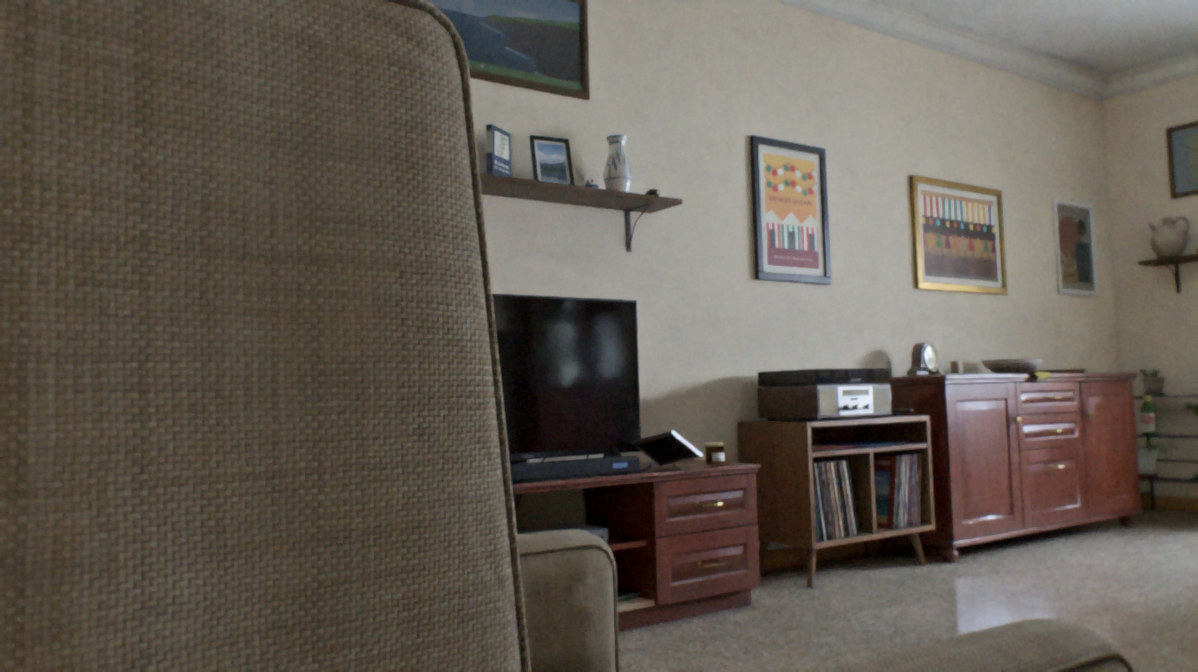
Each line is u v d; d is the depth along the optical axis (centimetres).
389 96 38.3
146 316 31.3
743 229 410.7
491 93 343.2
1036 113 553.9
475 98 339.2
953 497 407.7
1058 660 63.4
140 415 30.8
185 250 32.4
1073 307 561.3
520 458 307.9
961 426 415.3
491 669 40.1
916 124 487.0
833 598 345.9
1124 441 494.7
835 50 454.7
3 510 27.9
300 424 34.5
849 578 382.0
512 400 307.7
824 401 370.9
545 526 318.6
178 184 32.4
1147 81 573.1
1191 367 551.9
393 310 37.2
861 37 466.7
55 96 29.7
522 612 42.3
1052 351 544.6
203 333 32.6
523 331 312.0
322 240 35.7
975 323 503.5
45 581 28.4
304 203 35.4
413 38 39.6
